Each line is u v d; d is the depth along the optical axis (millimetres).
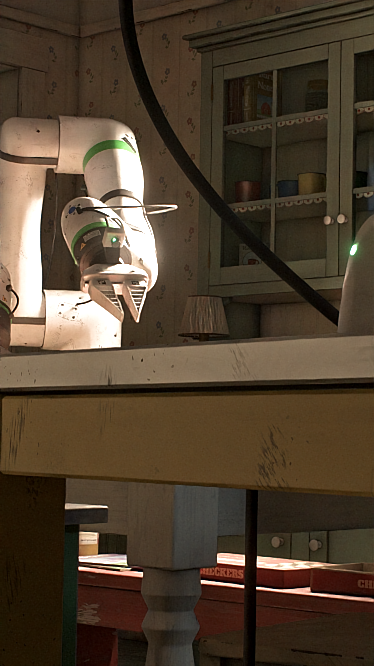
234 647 1959
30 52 5479
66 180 5615
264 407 502
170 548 1756
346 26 4393
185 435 536
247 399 509
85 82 5648
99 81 5594
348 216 4344
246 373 508
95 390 601
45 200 5535
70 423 596
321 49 4452
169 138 707
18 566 643
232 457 514
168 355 544
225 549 4389
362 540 4051
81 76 5666
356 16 4356
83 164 3197
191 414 534
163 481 546
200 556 1787
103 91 5576
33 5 5526
